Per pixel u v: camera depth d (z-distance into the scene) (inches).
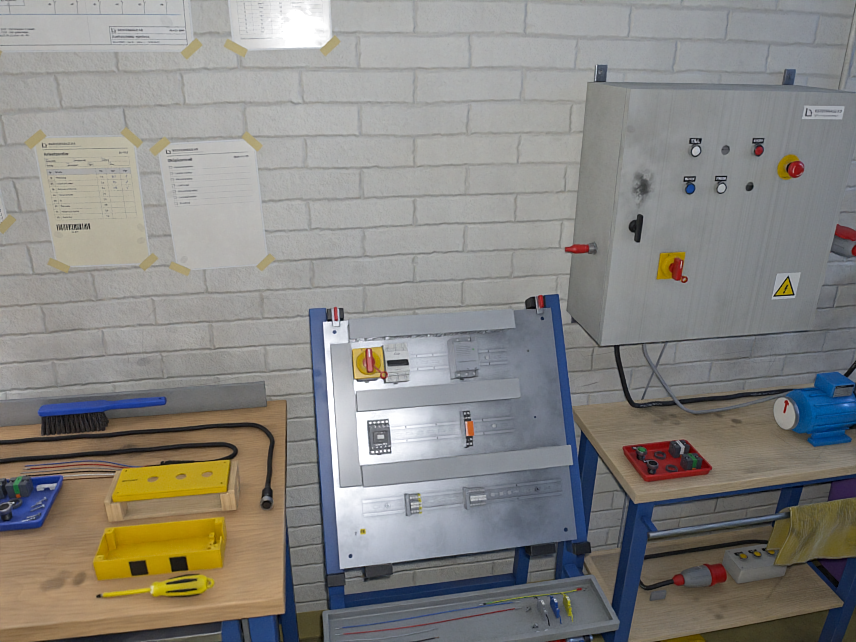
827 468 65.78
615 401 78.92
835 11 65.32
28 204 58.65
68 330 63.71
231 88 58.14
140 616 43.53
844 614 77.58
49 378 65.20
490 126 63.63
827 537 66.56
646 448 68.36
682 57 64.38
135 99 57.02
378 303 68.57
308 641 83.82
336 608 59.14
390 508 58.70
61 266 61.22
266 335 67.68
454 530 59.33
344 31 58.03
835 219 63.62
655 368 71.65
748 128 58.27
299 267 65.57
